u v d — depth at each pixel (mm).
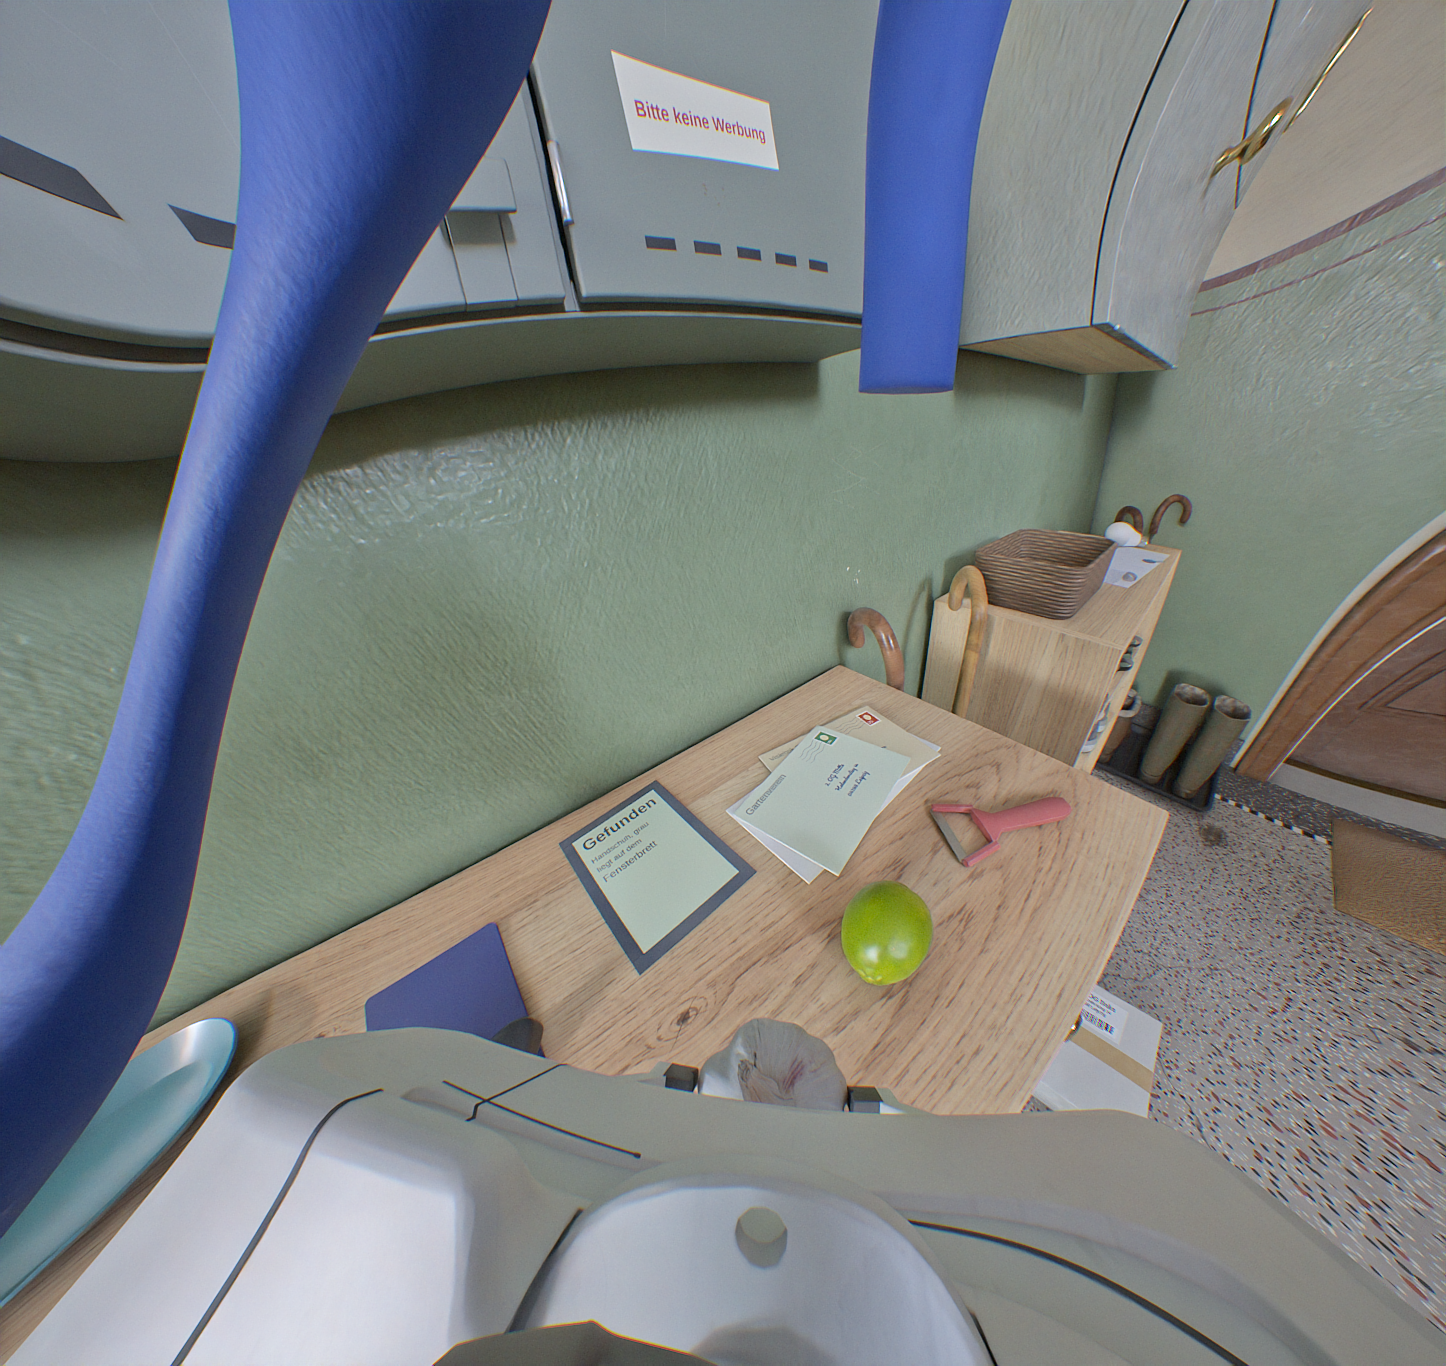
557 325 180
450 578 285
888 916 225
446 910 325
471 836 369
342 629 254
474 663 318
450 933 306
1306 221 644
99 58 85
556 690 369
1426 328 611
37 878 188
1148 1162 53
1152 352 487
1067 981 212
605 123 135
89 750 181
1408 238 603
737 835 361
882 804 357
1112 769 1176
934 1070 191
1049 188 320
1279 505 788
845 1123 73
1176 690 1024
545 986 264
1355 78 605
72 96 84
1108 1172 51
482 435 262
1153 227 339
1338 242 632
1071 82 285
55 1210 176
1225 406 800
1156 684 1225
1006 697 654
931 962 243
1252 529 852
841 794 375
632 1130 65
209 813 228
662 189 160
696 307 206
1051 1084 544
